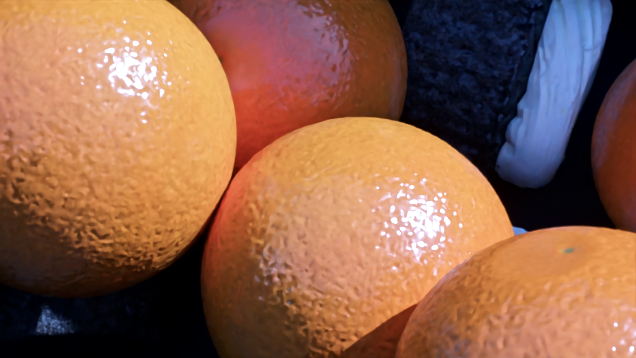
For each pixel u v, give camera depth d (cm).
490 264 24.8
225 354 29.9
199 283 43.7
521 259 24.7
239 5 33.0
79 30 27.7
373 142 29.5
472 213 29.3
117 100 27.5
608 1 39.9
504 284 24.0
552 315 23.0
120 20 28.2
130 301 37.9
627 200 36.0
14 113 27.1
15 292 36.6
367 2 34.1
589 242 24.6
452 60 38.7
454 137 40.0
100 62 27.5
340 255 27.8
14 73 27.3
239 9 32.9
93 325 36.9
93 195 27.6
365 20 33.7
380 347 28.0
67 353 38.7
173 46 28.7
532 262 24.4
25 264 28.7
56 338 36.8
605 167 36.7
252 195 29.3
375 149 29.3
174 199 28.7
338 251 27.9
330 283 27.8
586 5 38.8
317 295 27.8
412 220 28.3
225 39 33.0
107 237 28.3
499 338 23.2
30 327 36.4
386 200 28.3
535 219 44.0
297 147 29.7
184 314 43.4
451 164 29.9
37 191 27.4
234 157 31.0
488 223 29.6
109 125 27.4
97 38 27.7
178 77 28.4
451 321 24.1
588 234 25.0
